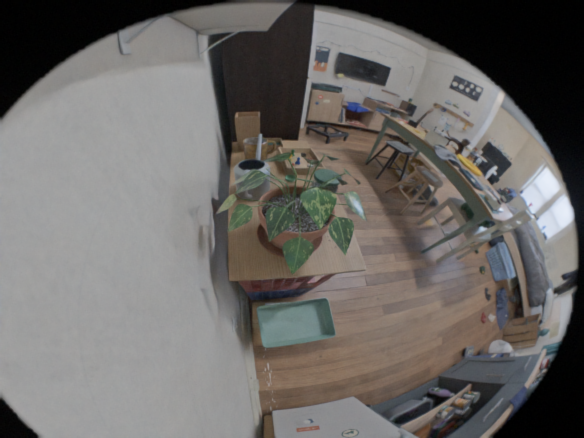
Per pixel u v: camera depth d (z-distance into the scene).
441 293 1.027
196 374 0.225
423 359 0.818
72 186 0.068
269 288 0.677
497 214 0.485
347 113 2.081
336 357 0.880
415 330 0.921
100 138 0.077
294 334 0.713
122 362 0.096
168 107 0.163
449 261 1.147
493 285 1.022
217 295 0.465
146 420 0.079
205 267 0.386
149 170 0.163
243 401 0.514
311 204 0.216
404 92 1.298
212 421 0.202
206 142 0.405
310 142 1.819
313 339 0.658
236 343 0.638
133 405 0.079
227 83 0.377
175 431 0.102
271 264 0.414
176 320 0.213
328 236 0.448
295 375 0.839
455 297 1.004
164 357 0.159
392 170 1.652
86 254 0.087
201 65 0.209
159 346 0.157
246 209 0.263
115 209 0.117
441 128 1.293
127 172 0.125
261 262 0.416
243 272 0.405
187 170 0.286
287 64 0.294
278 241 0.370
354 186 1.465
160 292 0.187
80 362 0.058
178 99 0.183
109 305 0.104
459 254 1.180
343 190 1.432
